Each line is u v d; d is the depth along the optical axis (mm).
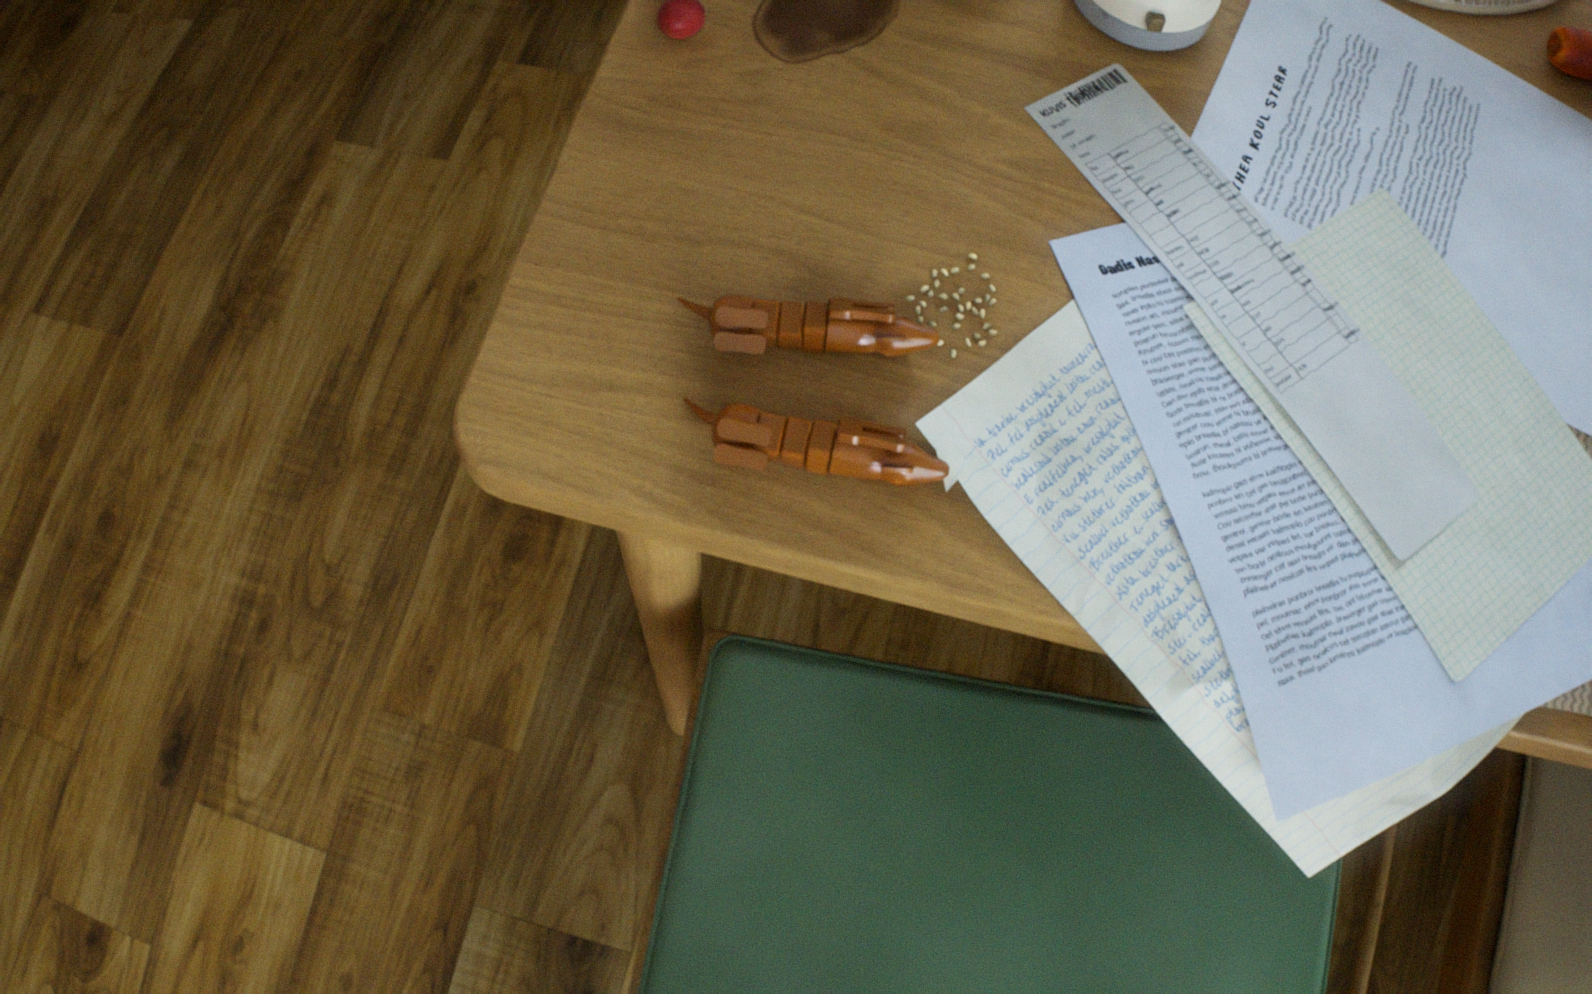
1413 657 512
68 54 1525
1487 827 801
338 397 1332
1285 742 508
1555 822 744
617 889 1154
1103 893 730
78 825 1158
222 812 1171
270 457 1307
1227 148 611
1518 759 783
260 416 1324
